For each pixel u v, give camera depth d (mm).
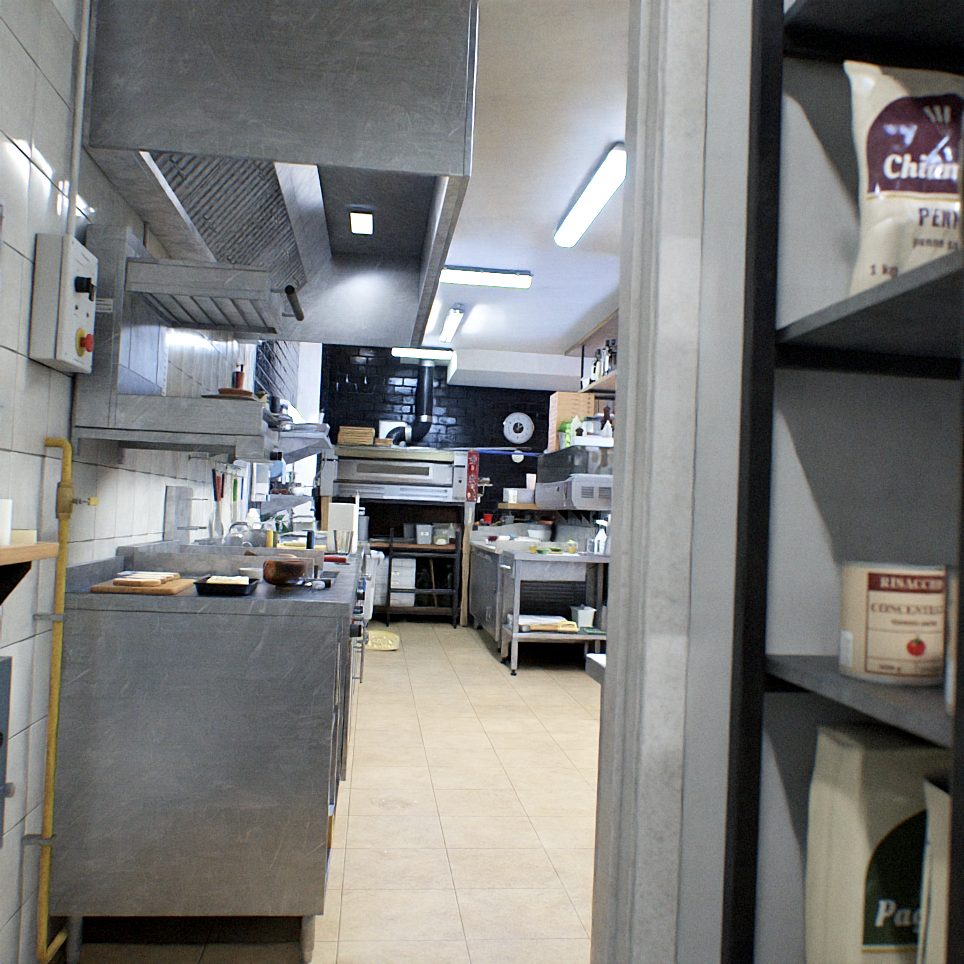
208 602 2248
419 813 3462
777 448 1123
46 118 1994
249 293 2303
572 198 4714
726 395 1117
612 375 7181
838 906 935
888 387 1142
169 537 3323
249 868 2241
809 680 956
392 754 4287
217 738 2241
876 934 913
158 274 2277
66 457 2083
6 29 1761
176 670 2234
